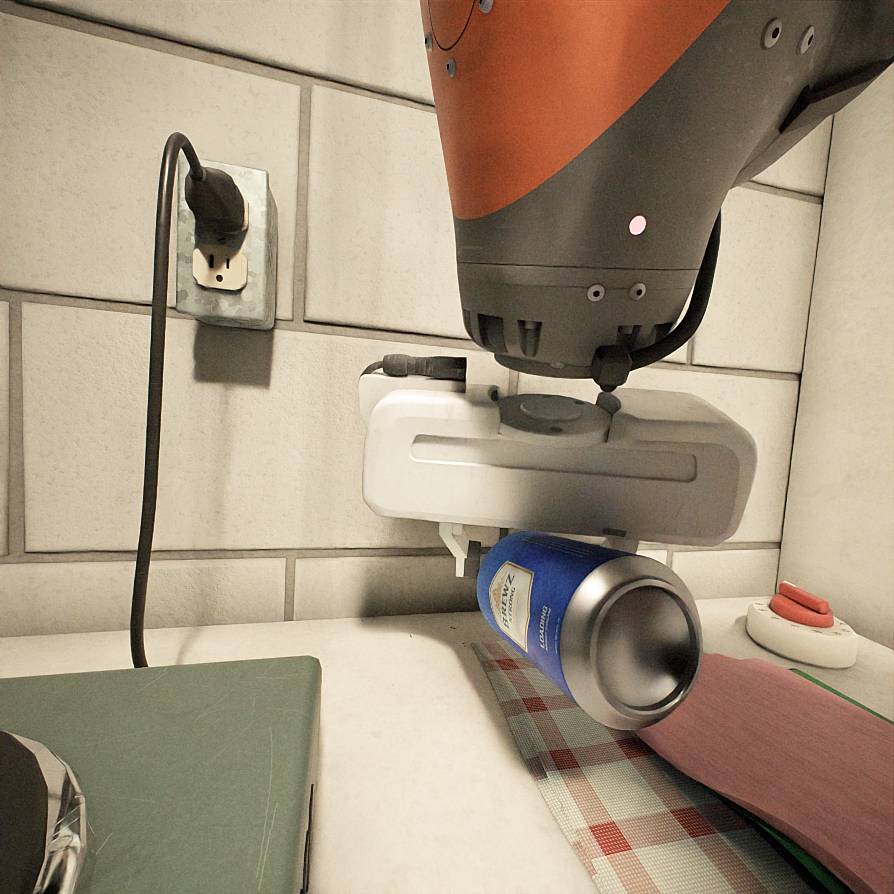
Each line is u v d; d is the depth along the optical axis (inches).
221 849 4.17
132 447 13.44
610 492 8.49
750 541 19.76
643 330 6.28
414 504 9.16
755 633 14.84
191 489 13.94
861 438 17.07
